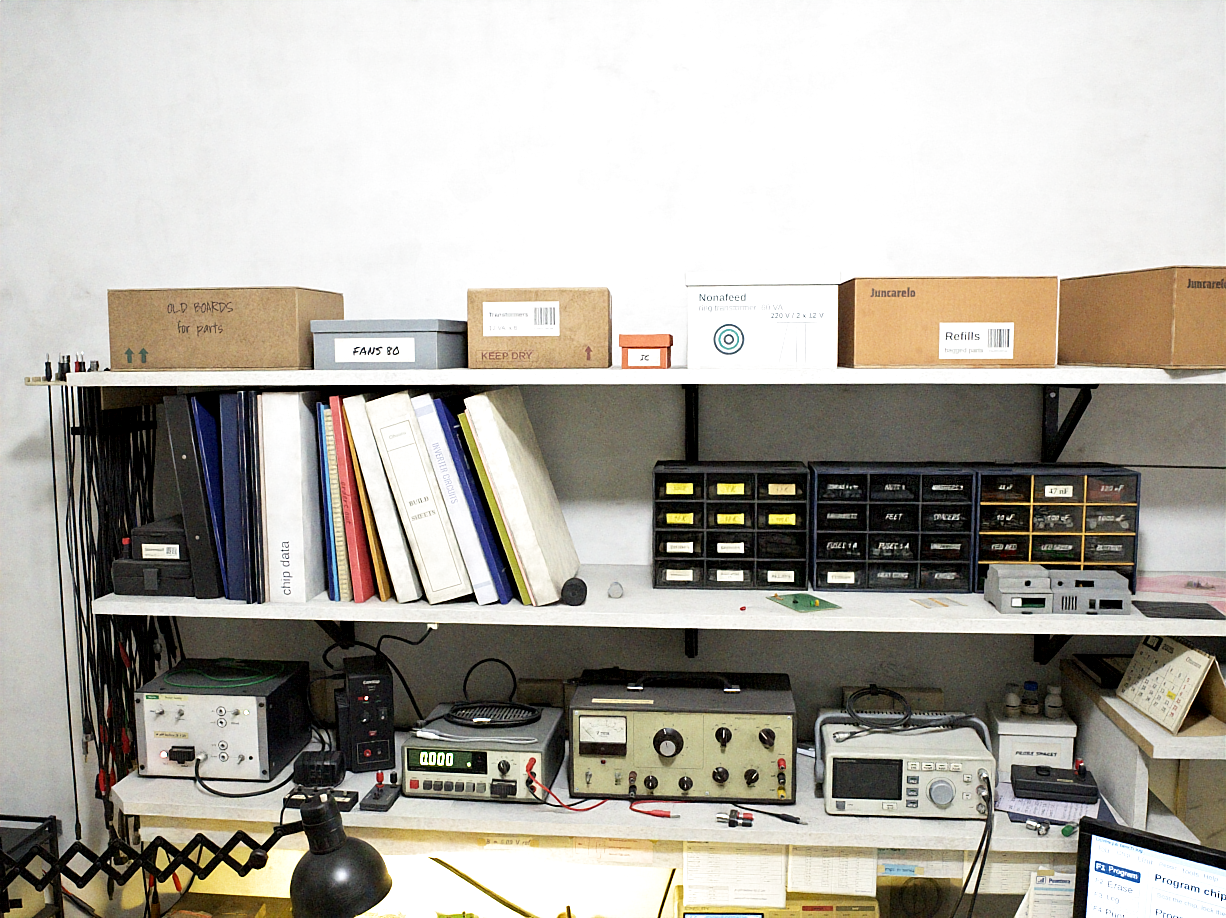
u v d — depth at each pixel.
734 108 1.790
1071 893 1.502
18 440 1.982
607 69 1.805
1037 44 1.730
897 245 1.786
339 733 1.724
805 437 1.833
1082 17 1.718
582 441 1.873
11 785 2.058
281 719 1.732
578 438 1.874
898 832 1.508
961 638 1.841
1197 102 1.713
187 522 1.622
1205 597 1.598
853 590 1.659
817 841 1.513
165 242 1.914
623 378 1.504
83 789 2.042
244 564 1.618
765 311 1.498
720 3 1.775
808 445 1.834
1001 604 1.514
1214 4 1.695
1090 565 1.734
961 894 1.460
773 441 1.840
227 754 1.688
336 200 1.875
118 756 1.802
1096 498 1.661
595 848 1.573
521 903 1.973
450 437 1.575
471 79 1.829
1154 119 1.723
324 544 1.687
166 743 1.695
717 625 1.526
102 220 1.922
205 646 1.985
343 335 1.602
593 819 1.561
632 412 1.859
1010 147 1.751
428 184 1.855
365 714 1.713
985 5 1.732
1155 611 1.507
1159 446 1.775
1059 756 1.702
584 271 1.843
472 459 1.644
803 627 1.514
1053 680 1.832
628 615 1.538
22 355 1.964
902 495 1.649
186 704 1.685
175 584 1.647
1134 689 1.579
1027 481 1.639
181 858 1.470
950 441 1.809
